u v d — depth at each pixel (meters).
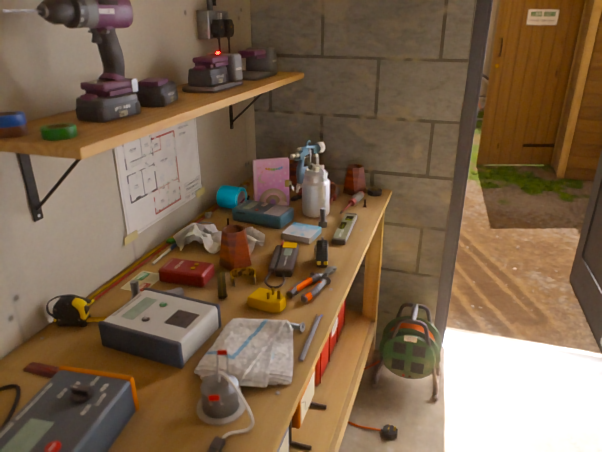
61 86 1.053
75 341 1.040
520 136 5.140
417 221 2.035
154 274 1.310
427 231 2.041
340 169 2.054
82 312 1.075
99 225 1.226
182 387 0.913
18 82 0.949
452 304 2.727
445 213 1.989
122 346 0.999
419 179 1.967
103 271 1.262
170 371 0.954
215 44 1.677
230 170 1.916
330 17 1.828
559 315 2.629
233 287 1.250
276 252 1.384
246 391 0.904
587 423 1.929
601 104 4.505
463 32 1.714
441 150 1.896
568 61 4.836
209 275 1.268
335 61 1.886
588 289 2.613
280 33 1.908
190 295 1.213
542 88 4.941
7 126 0.832
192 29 1.526
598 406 2.013
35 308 1.060
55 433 0.716
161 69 1.396
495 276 3.023
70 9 0.862
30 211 1.016
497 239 3.524
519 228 3.709
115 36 0.975
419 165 1.944
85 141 0.820
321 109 1.977
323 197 1.653
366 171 2.022
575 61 4.758
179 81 1.492
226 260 1.324
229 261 1.315
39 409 0.760
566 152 4.747
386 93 1.874
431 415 1.967
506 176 4.914
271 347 0.984
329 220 1.661
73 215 1.135
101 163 1.205
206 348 1.020
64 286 1.136
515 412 1.983
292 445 1.510
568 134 4.680
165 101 1.127
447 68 1.775
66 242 1.125
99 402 0.775
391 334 2.006
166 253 1.416
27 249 1.020
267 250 1.447
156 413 0.853
